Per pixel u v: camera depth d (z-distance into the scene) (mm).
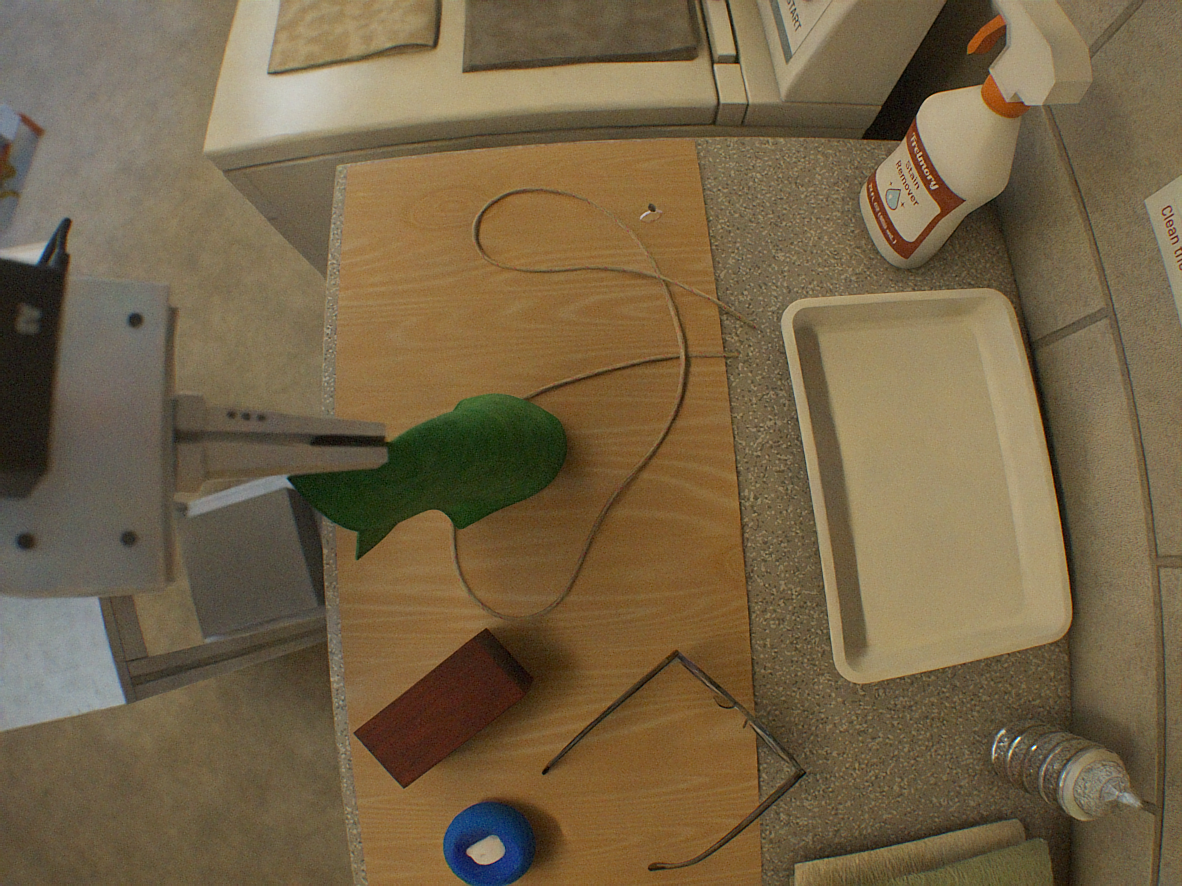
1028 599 491
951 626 489
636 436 512
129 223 1527
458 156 552
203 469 240
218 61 1616
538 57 563
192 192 1540
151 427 218
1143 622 403
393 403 515
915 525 502
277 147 565
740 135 616
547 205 544
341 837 1286
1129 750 406
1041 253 501
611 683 482
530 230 540
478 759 471
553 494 505
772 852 461
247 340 1471
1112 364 431
